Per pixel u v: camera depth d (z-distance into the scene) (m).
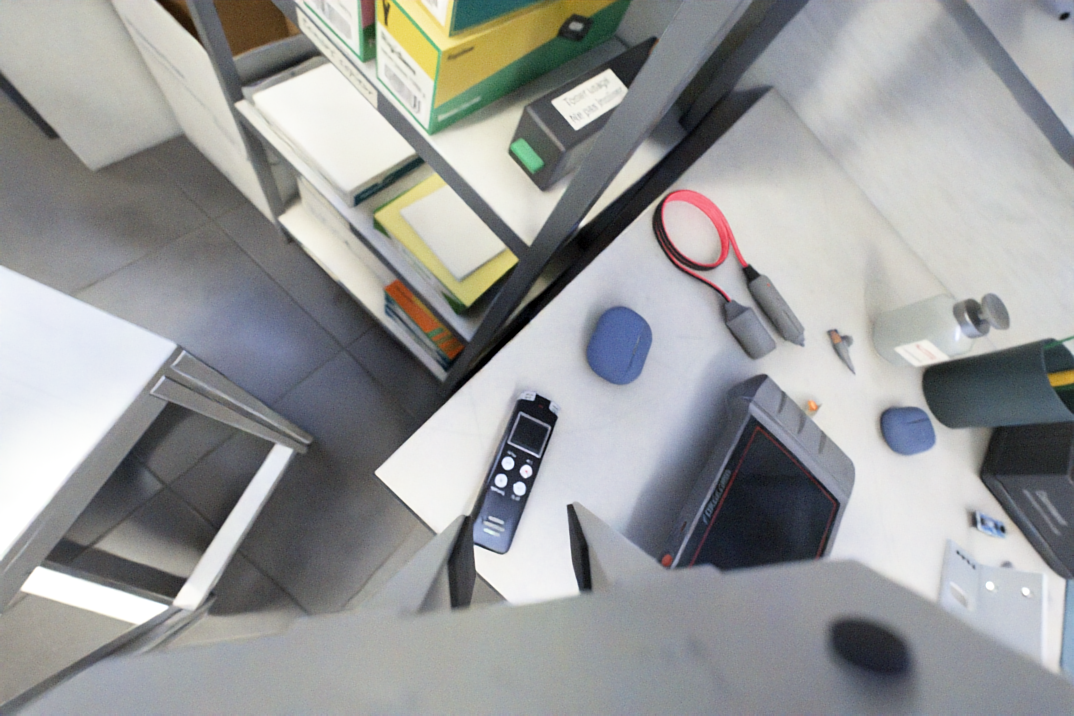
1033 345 0.399
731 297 0.395
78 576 0.724
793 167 0.490
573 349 0.317
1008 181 0.451
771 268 0.428
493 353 1.247
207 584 0.776
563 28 0.465
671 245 0.366
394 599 0.077
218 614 0.873
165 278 0.992
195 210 1.053
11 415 0.283
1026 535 0.471
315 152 0.699
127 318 0.946
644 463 0.314
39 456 0.282
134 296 0.961
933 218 0.512
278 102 0.698
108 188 0.997
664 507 0.311
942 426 0.466
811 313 0.433
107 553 0.836
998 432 0.488
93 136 0.940
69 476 0.286
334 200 0.725
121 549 0.845
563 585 0.269
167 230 1.019
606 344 0.303
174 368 0.349
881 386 0.444
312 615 0.930
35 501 0.276
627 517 0.298
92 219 0.970
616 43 0.586
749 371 0.379
